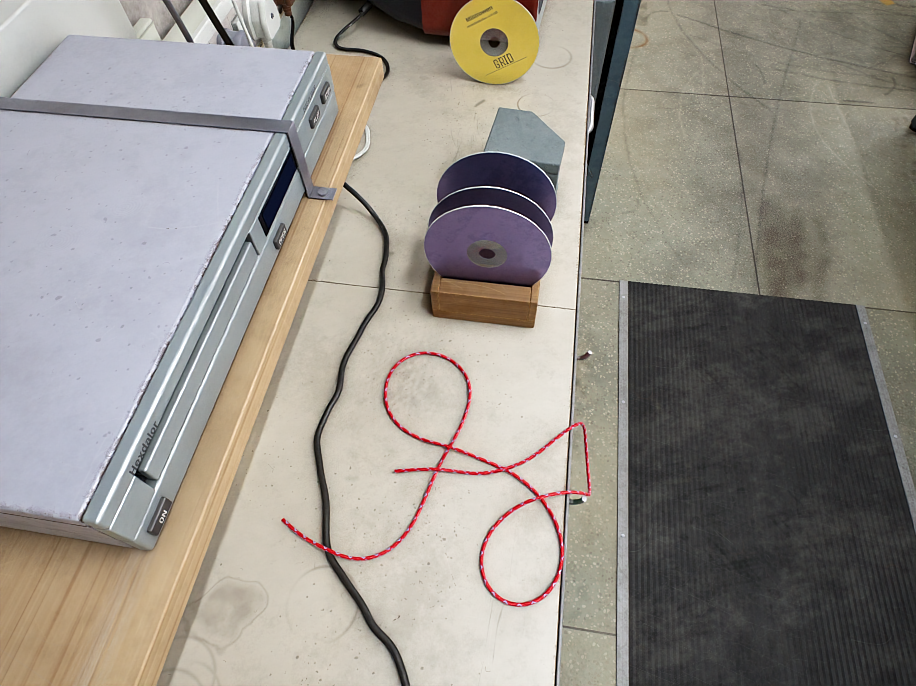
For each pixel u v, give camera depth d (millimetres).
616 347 1512
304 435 530
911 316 1541
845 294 1585
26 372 255
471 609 448
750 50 2215
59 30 410
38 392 250
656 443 1364
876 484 1299
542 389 550
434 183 706
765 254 1669
